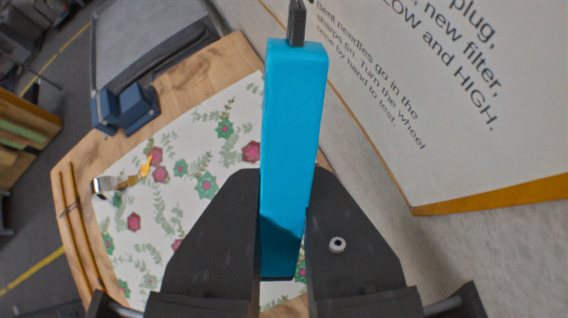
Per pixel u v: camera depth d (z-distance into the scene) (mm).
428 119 96
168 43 636
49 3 1924
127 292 400
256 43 450
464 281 131
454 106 75
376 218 311
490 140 63
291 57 76
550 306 53
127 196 453
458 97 70
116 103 445
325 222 97
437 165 105
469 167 80
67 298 1236
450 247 140
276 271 124
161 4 717
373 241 88
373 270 78
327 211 102
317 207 104
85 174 485
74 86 1747
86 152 500
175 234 422
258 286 93
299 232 111
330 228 95
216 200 109
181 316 59
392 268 78
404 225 218
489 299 102
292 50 78
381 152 168
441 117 86
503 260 83
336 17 120
